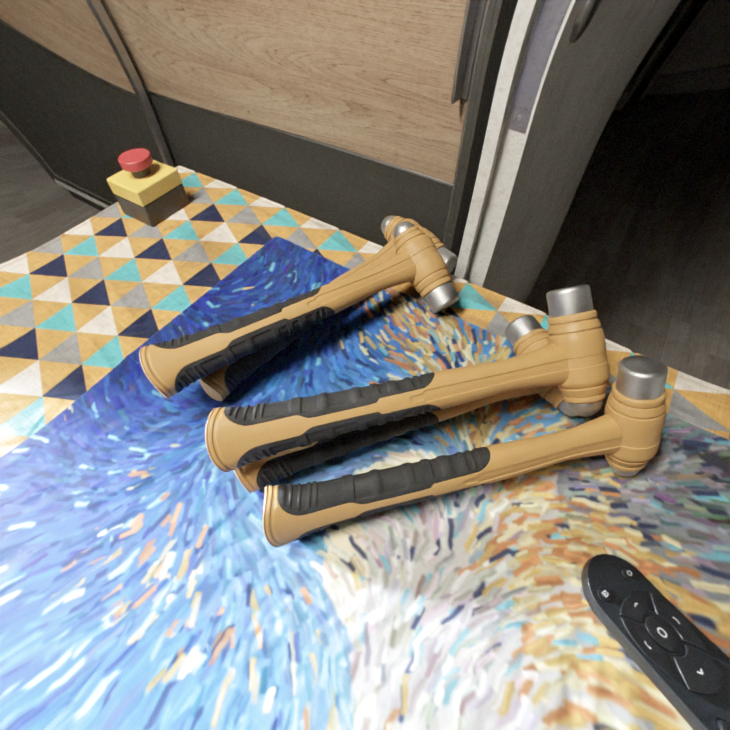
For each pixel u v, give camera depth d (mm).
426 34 646
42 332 436
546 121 453
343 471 339
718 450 345
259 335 350
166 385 316
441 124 738
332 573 294
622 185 1966
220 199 580
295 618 277
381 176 896
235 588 289
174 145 1241
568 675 257
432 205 874
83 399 384
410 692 252
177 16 909
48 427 366
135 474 340
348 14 693
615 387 299
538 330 372
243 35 837
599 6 405
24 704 262
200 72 973
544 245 1128
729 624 278
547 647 263
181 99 1077
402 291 465
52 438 360
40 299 467
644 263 1622
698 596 284
